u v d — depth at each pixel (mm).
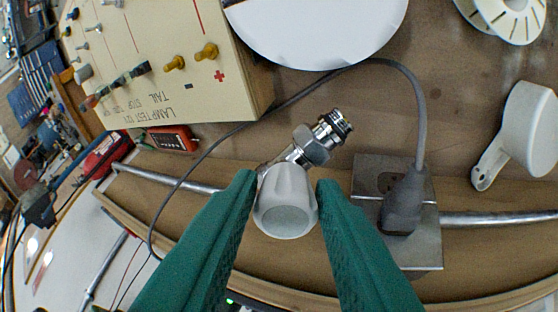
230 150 309
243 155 307
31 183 906
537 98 56
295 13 101
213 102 181
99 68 202
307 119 223
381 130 198
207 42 137
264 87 188
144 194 302
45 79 1383
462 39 100
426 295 112
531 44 50
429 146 185
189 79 170
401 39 128
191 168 240
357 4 86
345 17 94
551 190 89
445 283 112
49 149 1597
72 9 125
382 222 127
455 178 192
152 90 198
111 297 278
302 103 211
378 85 166
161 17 128
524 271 63
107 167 708
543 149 60
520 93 77
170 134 304
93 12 129
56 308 190
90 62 199
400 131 189
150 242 190
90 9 126
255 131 263
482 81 112
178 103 198
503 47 77
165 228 235
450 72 125
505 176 152
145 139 396
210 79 163
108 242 419
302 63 124
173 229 232
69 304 224
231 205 69
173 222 242
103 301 264
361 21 92
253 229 214
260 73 178
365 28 94
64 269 323
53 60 1429
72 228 485
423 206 135
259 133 263
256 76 171
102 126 838
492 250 107
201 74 162
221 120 195
